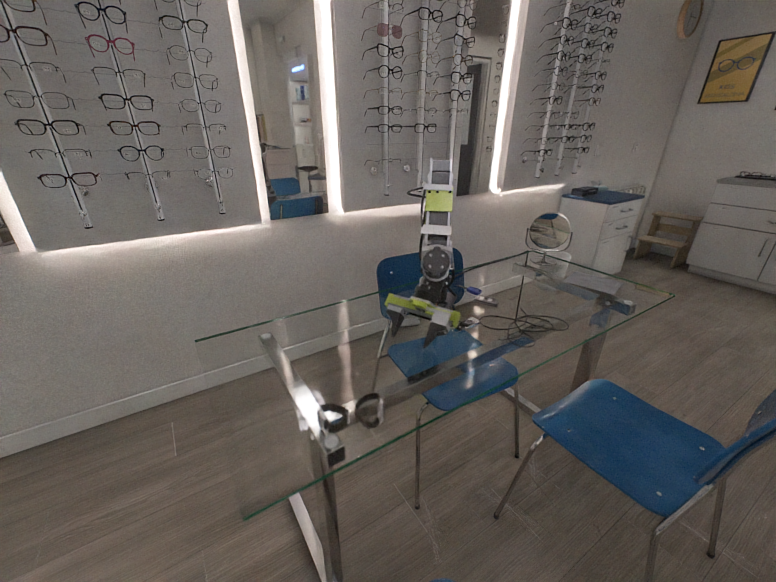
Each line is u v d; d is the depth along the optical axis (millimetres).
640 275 3384
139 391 1756
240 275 1815
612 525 1280
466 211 2513
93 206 1340
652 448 1040
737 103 3214
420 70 1671
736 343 2341
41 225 1284
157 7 1243
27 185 1229
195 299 1740
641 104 3198
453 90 1805
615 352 2242
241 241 1757
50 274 1415
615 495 1382
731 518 1310
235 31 1452
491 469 1480
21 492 1398
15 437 1540
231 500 1359
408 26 1732
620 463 990
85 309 1517
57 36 1147
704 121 3418
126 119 1302
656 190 3854
